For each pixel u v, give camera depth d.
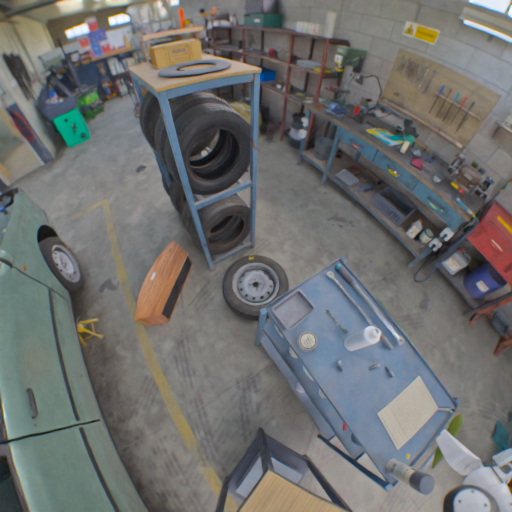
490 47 0.790
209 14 2.928
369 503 1.013
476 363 1.478
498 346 1.506
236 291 1.704
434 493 0.978
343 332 0.835
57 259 1.467
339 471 1.156
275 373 1.533
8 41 1.871
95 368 1.483
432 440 0.583
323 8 1.634
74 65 3.405
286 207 2.397
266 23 2.054
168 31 2.178
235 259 2.037
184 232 2.199
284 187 2.577
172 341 1.638
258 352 1.613
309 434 1.304
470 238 1.403
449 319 1.718
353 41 1.671
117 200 2.479
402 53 1.368
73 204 2.479
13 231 0.983
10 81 1.911
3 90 1.822
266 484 0.595
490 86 0.960
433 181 1.423
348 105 2.099
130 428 1.279
